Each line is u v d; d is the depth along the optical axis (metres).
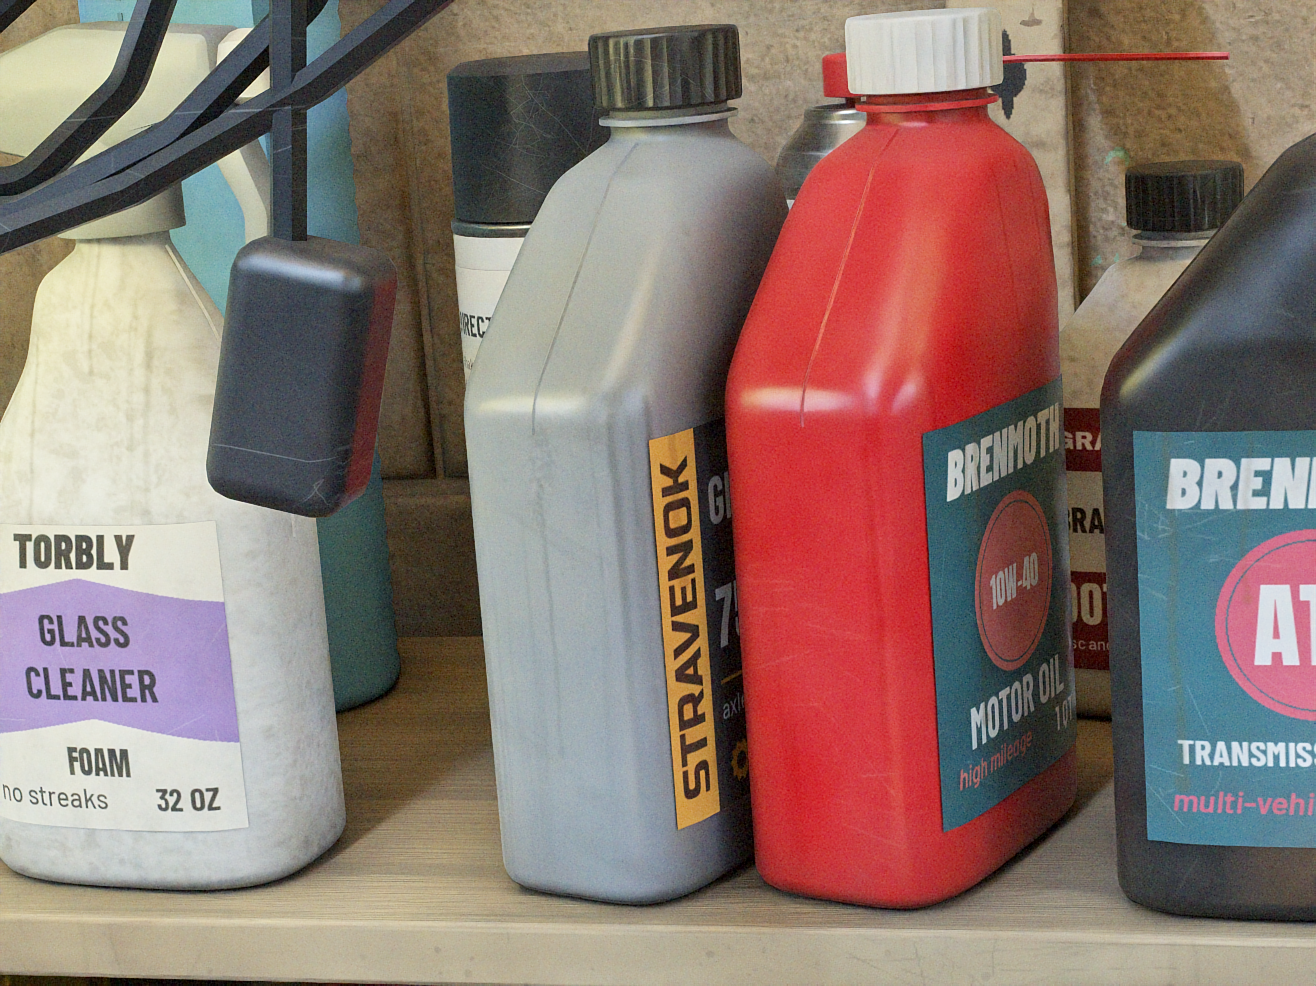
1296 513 0.649
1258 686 0.661
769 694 0.705
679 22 0.955
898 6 0.936
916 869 0.696
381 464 1.019
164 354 0.734
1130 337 0.682
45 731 0.755
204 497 0.729
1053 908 0.698
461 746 0.874
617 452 0.689
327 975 0.731
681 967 0.706
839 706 0.693
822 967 0.697
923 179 0.698
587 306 0.705
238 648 0.738
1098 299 0.825
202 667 0.737
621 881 0.715
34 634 0.749
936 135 0.711
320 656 0.770
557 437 0.694
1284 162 0.651
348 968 0.729
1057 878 0.719
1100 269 0.940
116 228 0.733
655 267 0.704
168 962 0.742
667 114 0.731
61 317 0.739
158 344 0.734
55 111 0.735
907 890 0.697
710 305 0.711
